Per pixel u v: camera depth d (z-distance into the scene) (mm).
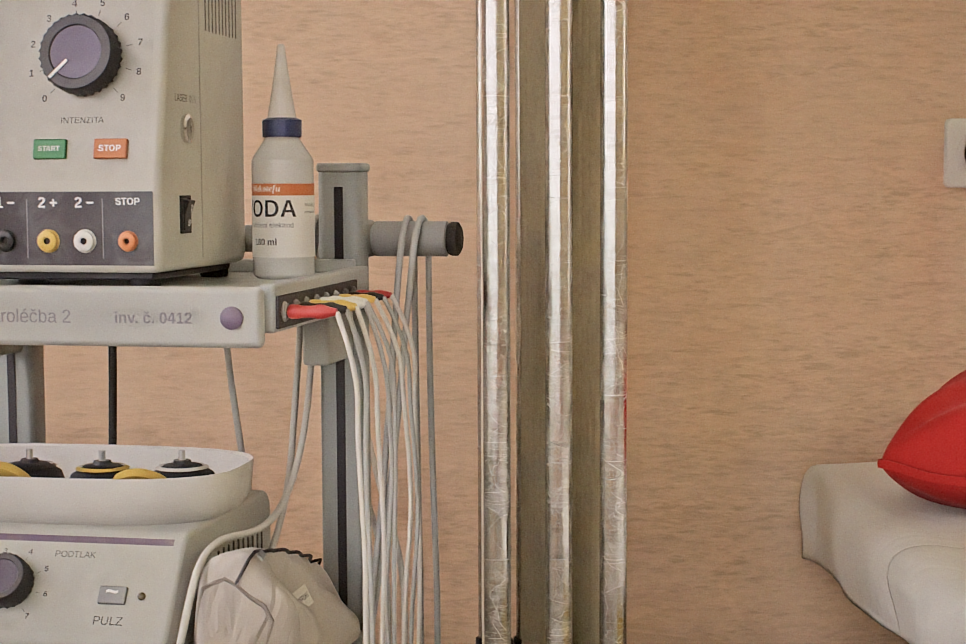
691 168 1984
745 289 1998
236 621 1243
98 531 1299
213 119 1339
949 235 1999
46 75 1233
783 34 1973
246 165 1969
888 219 1995
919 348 2010
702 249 1992
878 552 1519
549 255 1326
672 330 2000
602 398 1339
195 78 1298
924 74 1982
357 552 1494
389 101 1967
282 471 2001
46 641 1256
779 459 2017
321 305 1207
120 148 1233
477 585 2020
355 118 1968
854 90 1981
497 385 1330
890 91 1982
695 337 2001
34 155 1245
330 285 1334
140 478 1311
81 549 1288
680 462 2014
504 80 1312
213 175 1341
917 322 2007
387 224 1506
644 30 1968
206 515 1332
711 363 2004
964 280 2004
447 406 2000
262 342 1195
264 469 2001
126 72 1241
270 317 1201
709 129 1980
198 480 1317
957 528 1566
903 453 1585
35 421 1545
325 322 1402
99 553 1284
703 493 2018
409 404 1369
